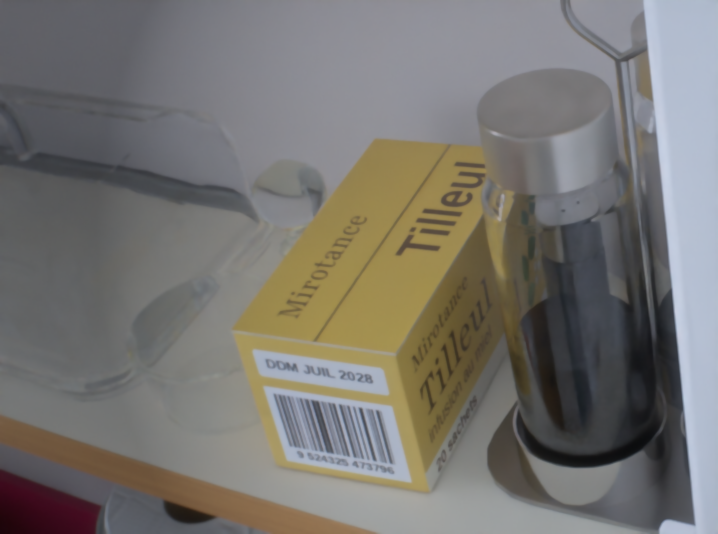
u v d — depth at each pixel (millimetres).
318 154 753
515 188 506
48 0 769
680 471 589
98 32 767
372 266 598
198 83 758
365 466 596
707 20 233
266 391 588
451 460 610
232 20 724
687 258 262
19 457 1067
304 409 587
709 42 235
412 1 674
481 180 640
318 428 591
